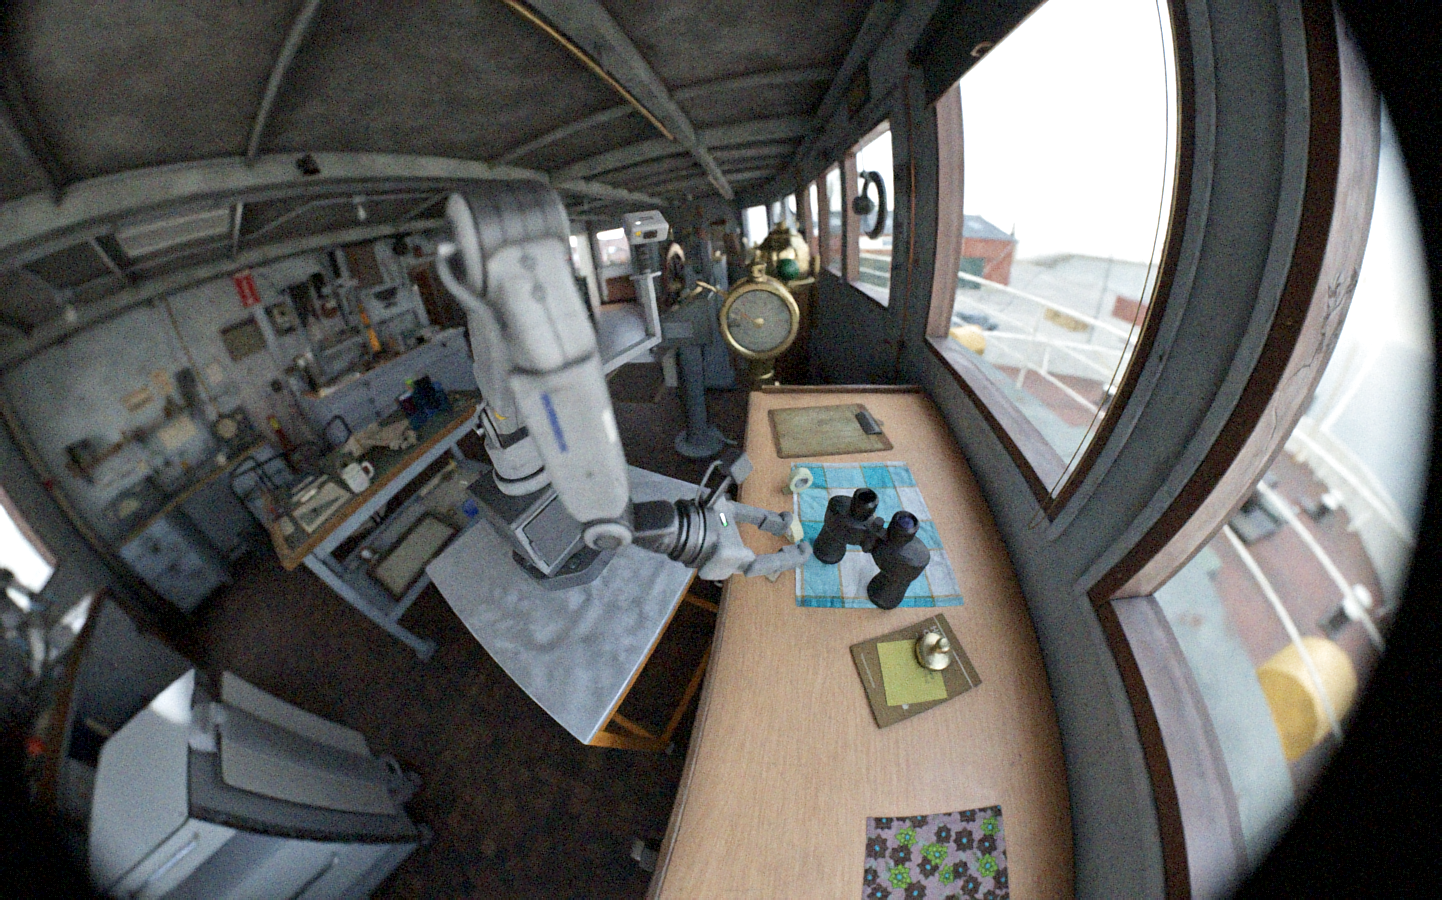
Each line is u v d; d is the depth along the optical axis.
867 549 0.368
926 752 0.156
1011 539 0.334
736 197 6.009
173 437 0.803
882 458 0.634
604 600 0.454
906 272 0.965
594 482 0.211
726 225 6.305
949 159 0.591
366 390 2.008
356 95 0.617
